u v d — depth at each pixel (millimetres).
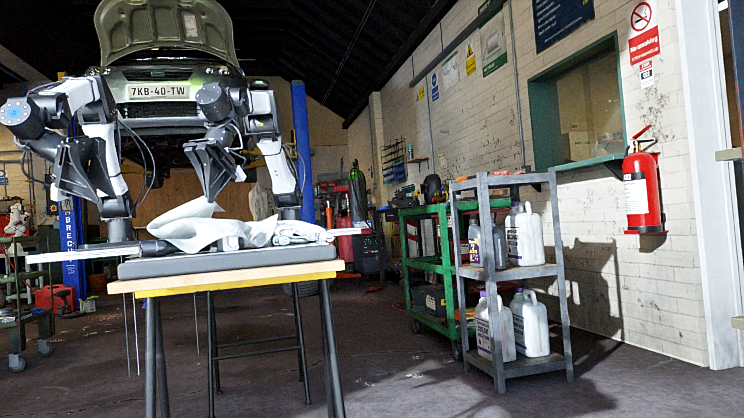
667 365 2281
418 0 5088
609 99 5695
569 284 3156
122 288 812
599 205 2824
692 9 2214
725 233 2205
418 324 3254
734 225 2219
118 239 1347
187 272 856
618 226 2686
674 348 2376
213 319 2311
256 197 9585
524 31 3449
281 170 1452
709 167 2200
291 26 7486
